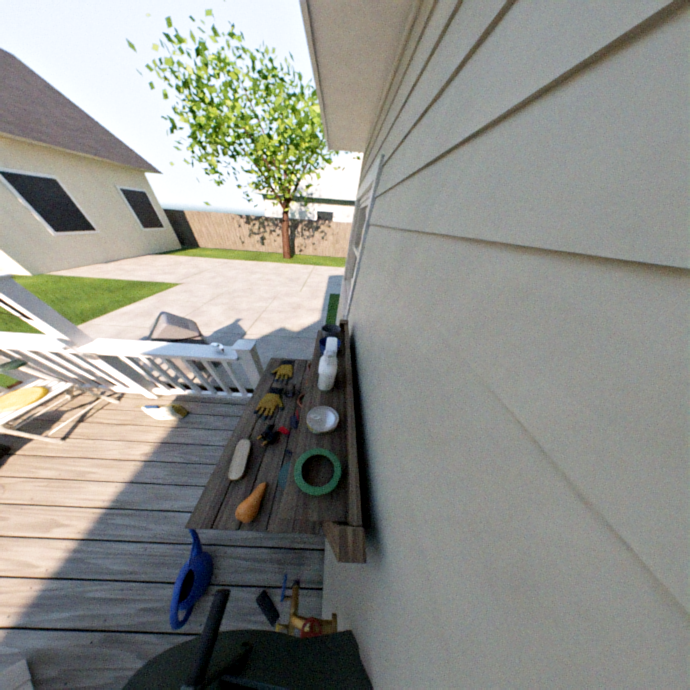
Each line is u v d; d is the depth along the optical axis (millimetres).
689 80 76
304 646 357
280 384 1083
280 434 836
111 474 1244
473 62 225
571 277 107
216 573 932
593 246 95
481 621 133
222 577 923
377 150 867
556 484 103
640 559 75
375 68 823
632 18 91
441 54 313
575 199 107
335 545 311
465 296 187
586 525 90
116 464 1294
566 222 109
